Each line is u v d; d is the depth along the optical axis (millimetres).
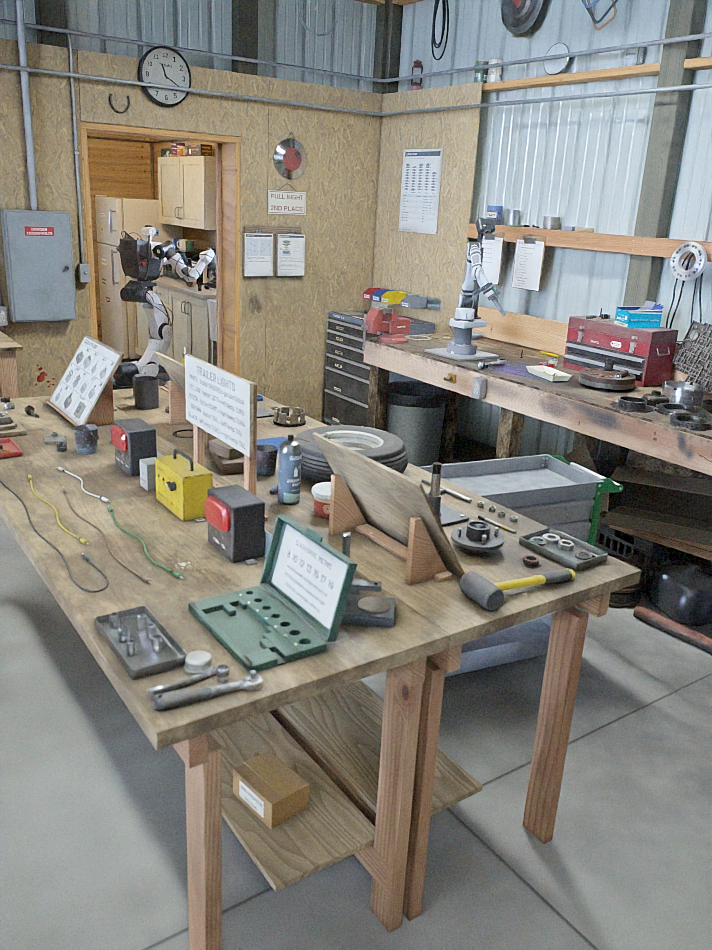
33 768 2487
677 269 3904
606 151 4389
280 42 5276
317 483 2555
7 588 3577
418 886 2004
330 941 1962
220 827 1564
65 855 2171
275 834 1993
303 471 2535
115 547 2024
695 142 3959
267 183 5368
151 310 6633
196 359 2326
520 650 3077
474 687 3030
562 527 2939
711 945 2007
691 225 4038
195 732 1389
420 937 1986
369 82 5732
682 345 3976
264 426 3152
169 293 7326
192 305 6963
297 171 5448
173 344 7443
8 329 4716
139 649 1576
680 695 3051
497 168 5057
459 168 5141
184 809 2356
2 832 2237
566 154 4608
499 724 2821
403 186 5615
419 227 5538
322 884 2124
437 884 2143
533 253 4725
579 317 4235
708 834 2369
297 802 2046
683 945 2003
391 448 2559
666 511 3779
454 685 3036
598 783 2556
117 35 4710
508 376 4034
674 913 2094
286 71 5358
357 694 2575
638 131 4206
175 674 1507
